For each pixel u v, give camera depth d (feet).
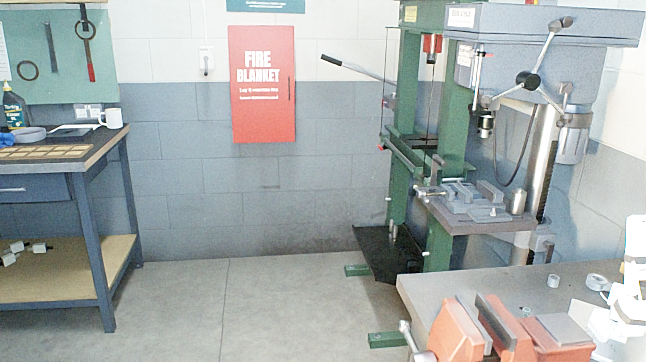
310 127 8.484
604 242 4.479
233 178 8.637
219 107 8.106
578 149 4.021
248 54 7.441
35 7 7.076
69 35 7.206
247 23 7.650
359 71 7.705
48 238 8.379
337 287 8.325
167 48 7.611
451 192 4.112
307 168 8.777
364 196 9.174
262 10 7.595
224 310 7.609
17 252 7.854
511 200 4.032
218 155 8.429
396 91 7.649
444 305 2.343
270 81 7.655
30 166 5.743
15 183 5.852
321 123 8.485
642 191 3.983
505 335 2.100
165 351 6.636
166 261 9.063
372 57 8.165
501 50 3.527
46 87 7.444
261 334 7.056
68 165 5.812
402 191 8.133
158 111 7.975
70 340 6.780
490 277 3.410
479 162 7.128
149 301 7.788
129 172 8.176
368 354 6.676
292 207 9.037
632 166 4.090
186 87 7.894
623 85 4.156
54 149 6.288
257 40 7.380
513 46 3.528
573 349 2.201
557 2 5.055
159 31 7.494
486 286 3.294
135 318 7.339
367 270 8.672
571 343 2.213
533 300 3.132
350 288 8.301
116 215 8.573
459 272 3.473
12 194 5.899
